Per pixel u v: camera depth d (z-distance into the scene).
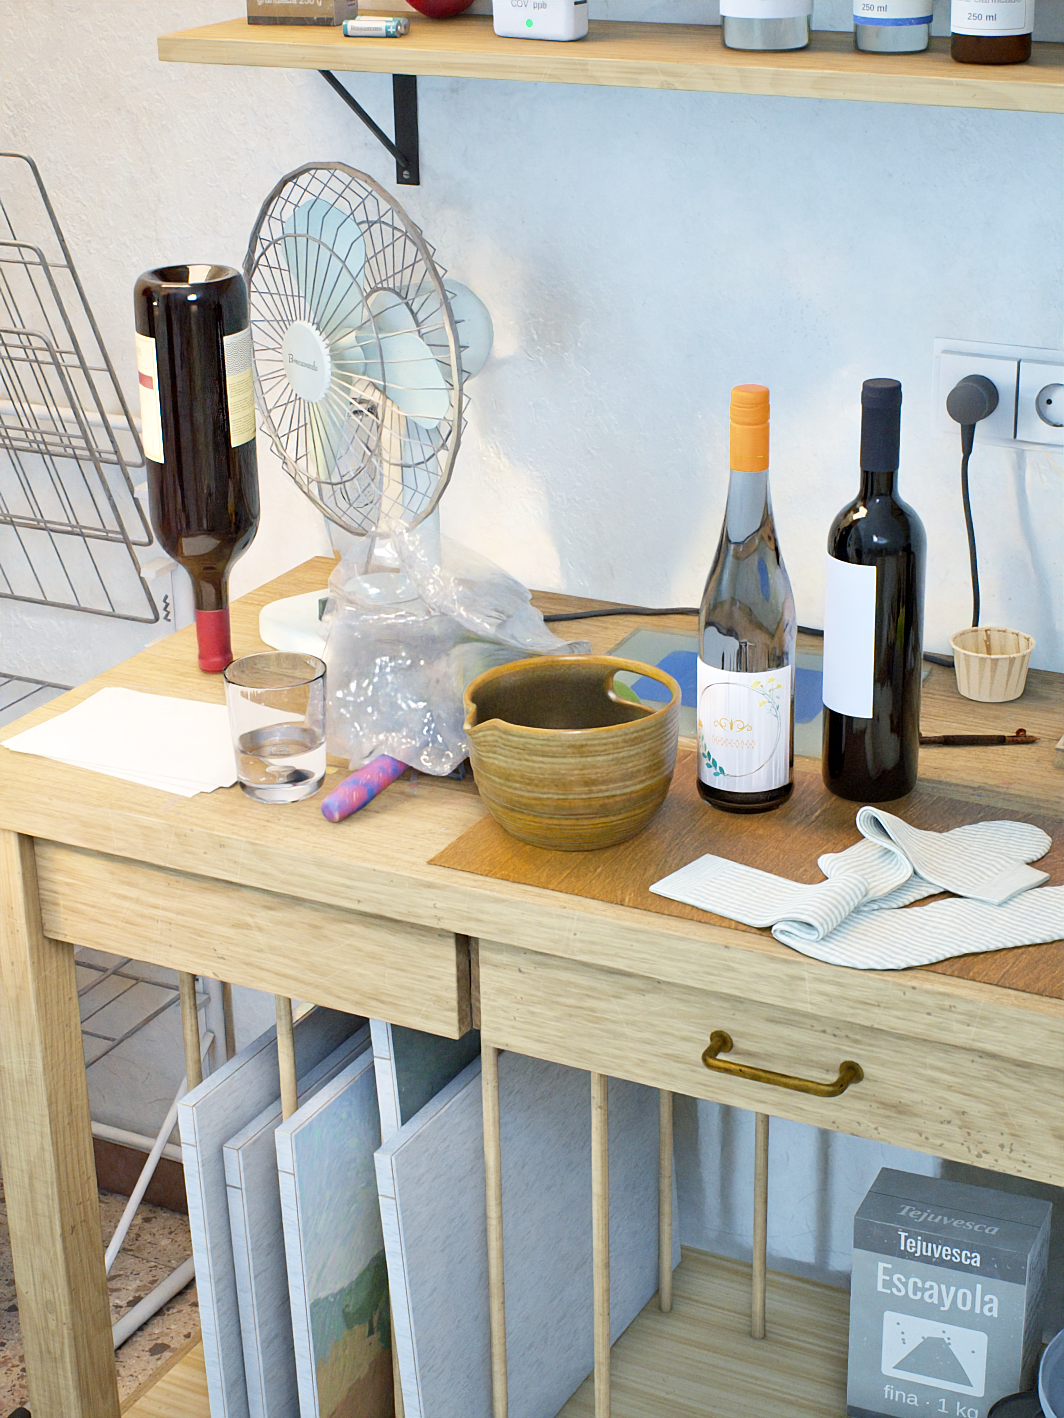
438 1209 2.139
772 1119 2.568
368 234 2.434
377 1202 2.284
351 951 1.981
